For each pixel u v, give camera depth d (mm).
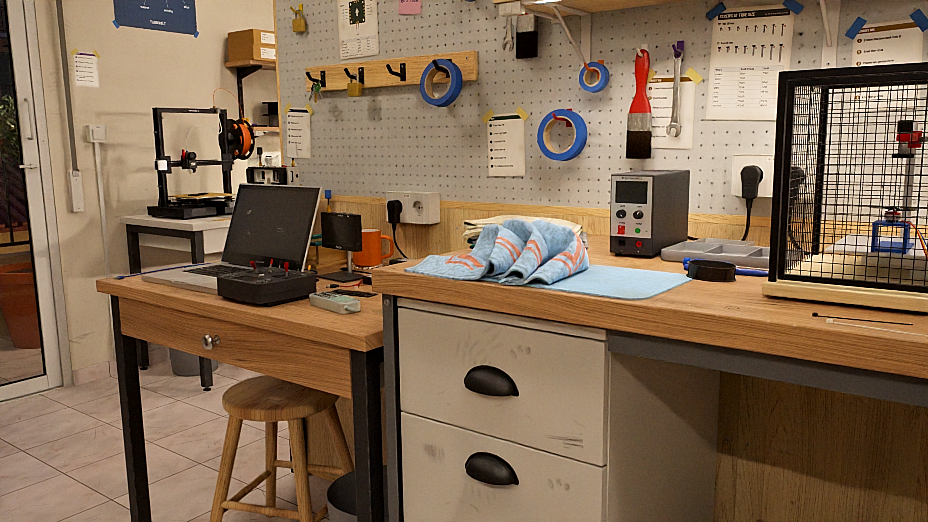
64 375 3255
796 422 1429
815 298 930
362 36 1971
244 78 3873
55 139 3135
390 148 1969
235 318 1483
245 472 2398
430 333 1211
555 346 1068
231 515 2123
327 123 2101
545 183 1696
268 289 1484
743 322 870
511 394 1117
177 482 2334
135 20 3371
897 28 1240
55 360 3224
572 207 1661
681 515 1348
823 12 1239
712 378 1428
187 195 3372
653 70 1506
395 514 1309
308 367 1399
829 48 1302
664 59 1489
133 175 3428
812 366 856
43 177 3113
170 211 3237
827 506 1416
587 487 1068
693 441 1367
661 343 966
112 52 3299
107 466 2456
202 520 2097
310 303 1500
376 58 1955
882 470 1348
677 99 1465
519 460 1136
